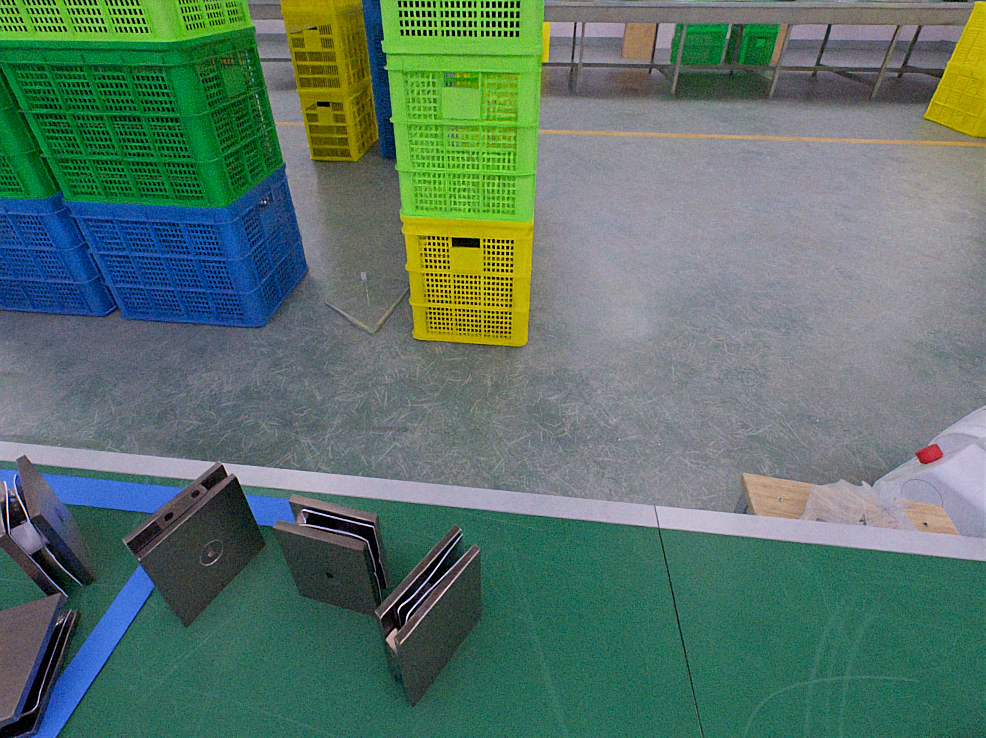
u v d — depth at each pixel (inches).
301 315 75.05
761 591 9.65
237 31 62.14
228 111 61.67
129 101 55.82
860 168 130.38
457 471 51.65
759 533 10.60
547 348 68.44
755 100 198.52
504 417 57.88
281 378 63.46
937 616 9.27
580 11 193.96
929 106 172.17
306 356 67.07
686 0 198.16
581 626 9.14
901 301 78.05
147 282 72.32
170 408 59.13
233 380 63.16
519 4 47.34
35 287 75.40
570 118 174.70
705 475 51.21
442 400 60.18
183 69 53.62
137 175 63.07
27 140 61.74
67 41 52.59
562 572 9.96
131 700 8.22
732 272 85.59
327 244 94.50
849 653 8.77
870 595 9.59
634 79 236.97
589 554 10.27
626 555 10.25
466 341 68.61
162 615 9.30
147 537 8.45
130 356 67.11
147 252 67.01
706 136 155.52
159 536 8.23
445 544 8.10
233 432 56.04
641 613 9.32
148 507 11.13
